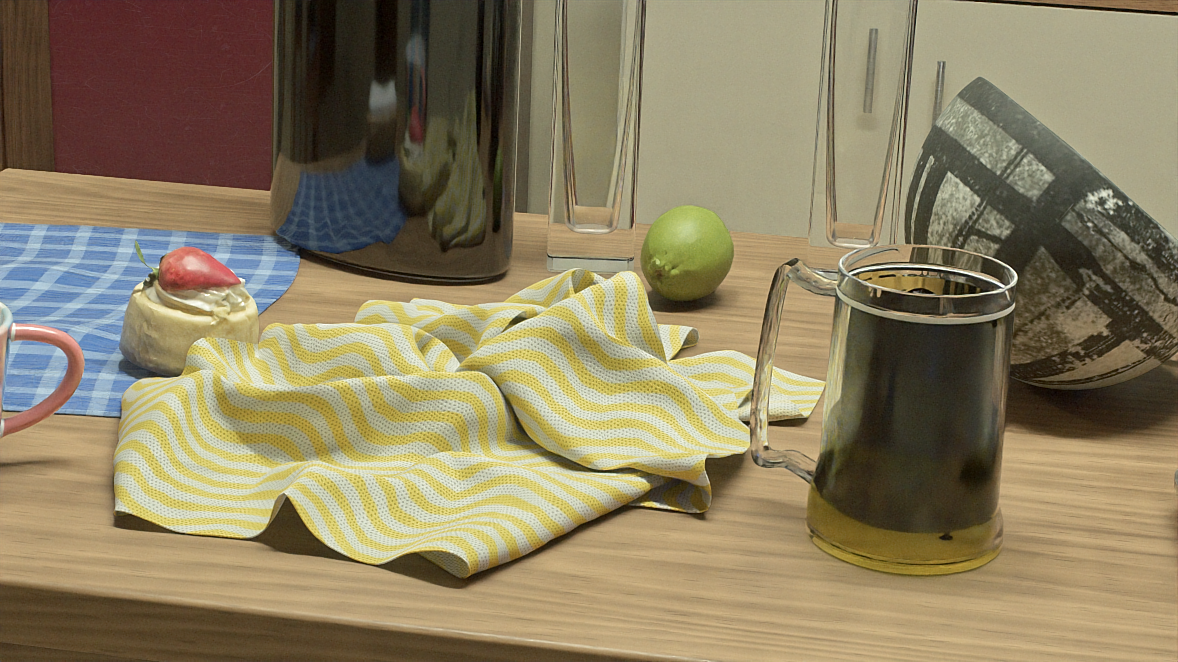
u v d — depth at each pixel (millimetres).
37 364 1300
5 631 1034
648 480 1139
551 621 1007
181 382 1160
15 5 3782
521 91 3531
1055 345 1255
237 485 1136
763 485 1171
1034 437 1255
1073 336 1247
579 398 1197
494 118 1450
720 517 1128
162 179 3117
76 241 1539
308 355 1273
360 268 1506
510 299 1334
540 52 3643
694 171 3116
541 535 1075
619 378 1201
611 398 1197
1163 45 2948
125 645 1025
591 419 1185
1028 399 1315
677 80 3079
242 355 1289
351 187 1479
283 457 1168
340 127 1472
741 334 1409
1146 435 1266
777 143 3082
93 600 1020
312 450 1172
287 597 1020
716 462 1200
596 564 1068
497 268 1487
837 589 1052
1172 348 1276
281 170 1529
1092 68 2974
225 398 1161
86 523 1089
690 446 1168
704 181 3118
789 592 1047
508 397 1204
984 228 1243
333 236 1499
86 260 1498
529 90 3595
